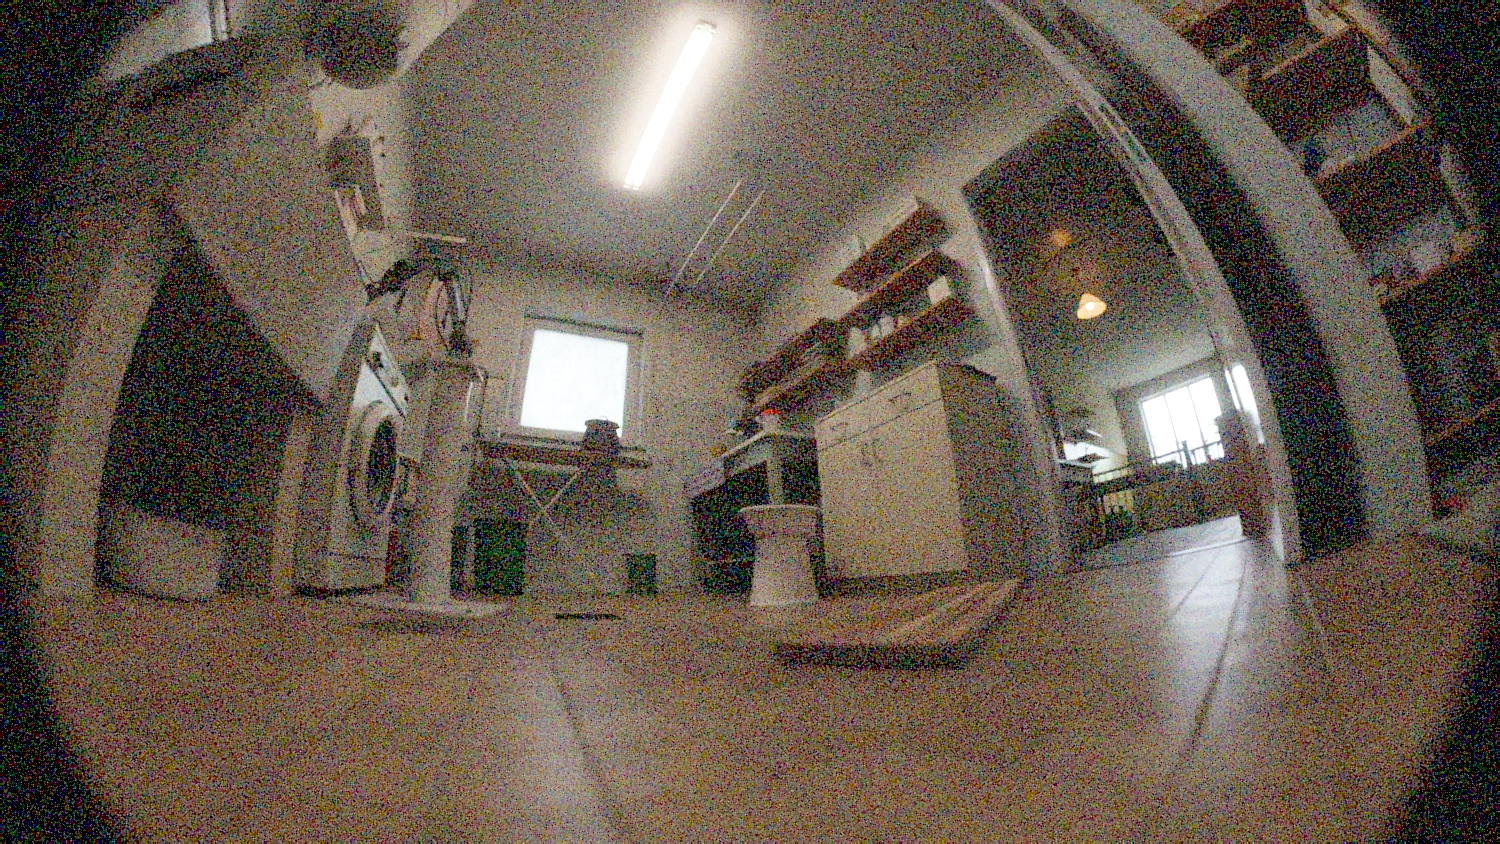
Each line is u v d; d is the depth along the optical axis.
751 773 0.236
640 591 2.738
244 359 0.555
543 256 3.248
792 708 0.375
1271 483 0.439
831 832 0.159
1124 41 0.545
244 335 0.485
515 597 1.910
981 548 1.483
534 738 0.272
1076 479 3.267
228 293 0.376
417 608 0.916
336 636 0.464
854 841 0.149
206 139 0.199
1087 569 1.380
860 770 0.228
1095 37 0.775
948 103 2.041
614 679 0.491
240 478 0.608
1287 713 0.097
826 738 0.291
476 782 0.183
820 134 2.341
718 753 0.271
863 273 2.640
